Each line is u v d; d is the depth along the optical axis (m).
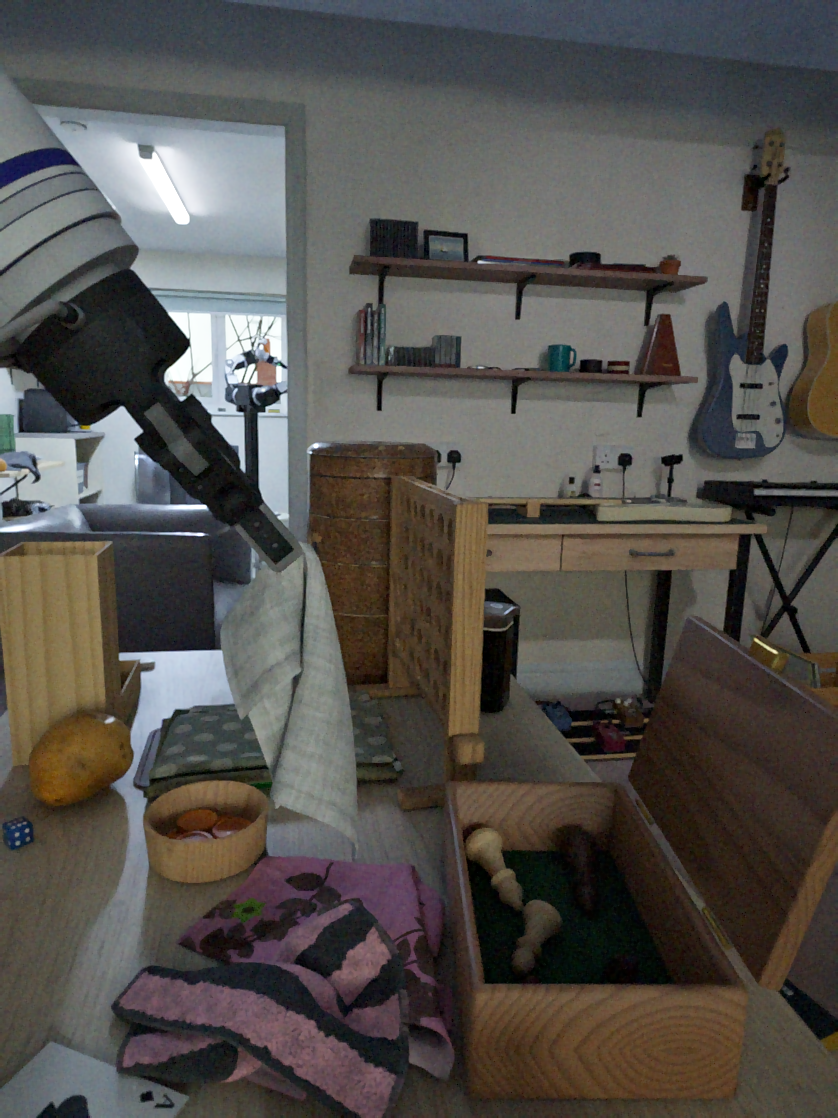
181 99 2.307
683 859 0.452
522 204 2.554
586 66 2.501
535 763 0.723
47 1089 0.362
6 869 0.537
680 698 0.512
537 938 0.450
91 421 0.383
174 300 5.850
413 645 0.777
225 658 0.446
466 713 0.630
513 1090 0.363
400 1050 0.371
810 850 0.347
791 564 3.002
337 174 2.438
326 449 0.870
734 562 2.314
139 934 0.474
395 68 2.405
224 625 0.456
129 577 2.170
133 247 0.379
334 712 0.425
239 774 0.644
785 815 0.371
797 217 2.725
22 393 5.320
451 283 2.566
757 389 2.677
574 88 2.509
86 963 0.448
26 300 0.338
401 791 0.640
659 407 2.779
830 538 2.773
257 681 0.419
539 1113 0.358
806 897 0.347
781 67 2.610
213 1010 0.380
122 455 5.965
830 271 2.787
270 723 0.430
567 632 2.896
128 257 0.390
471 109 2.468
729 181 2.658
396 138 2.447
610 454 2.742
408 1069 0.381
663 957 0.452
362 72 2.391
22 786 0.655
